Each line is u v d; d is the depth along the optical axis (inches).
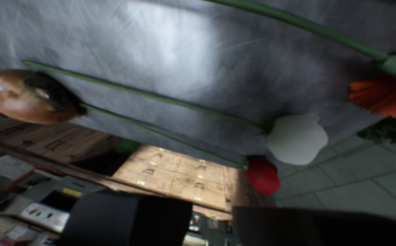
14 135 40.59
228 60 3.55
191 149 8.05
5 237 28.30
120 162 62.24
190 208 2.90
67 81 5.62
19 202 39.13
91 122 8.19
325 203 28.30
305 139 3.24
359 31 2.49
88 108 6.98
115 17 3.28
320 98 3.79
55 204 31.85
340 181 26.63
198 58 3.68
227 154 7.58
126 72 4.59
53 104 5.38
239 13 2.74
